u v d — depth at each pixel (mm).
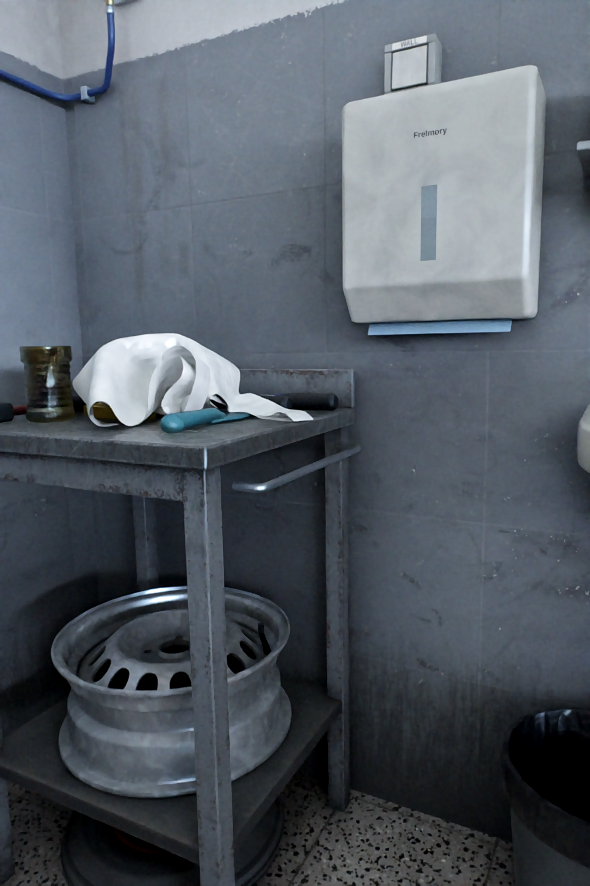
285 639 1082
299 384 1180
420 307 990
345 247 1007
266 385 1213
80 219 1420
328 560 1174
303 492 1257
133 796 952
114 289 1404
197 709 814
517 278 898
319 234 1163
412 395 1126
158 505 1436
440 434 1113
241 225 1235
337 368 1185
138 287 1373
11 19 1265
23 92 1298
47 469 880
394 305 1005
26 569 1369
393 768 1254
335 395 1085
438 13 1016
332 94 1114
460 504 1115
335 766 1233
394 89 1021
